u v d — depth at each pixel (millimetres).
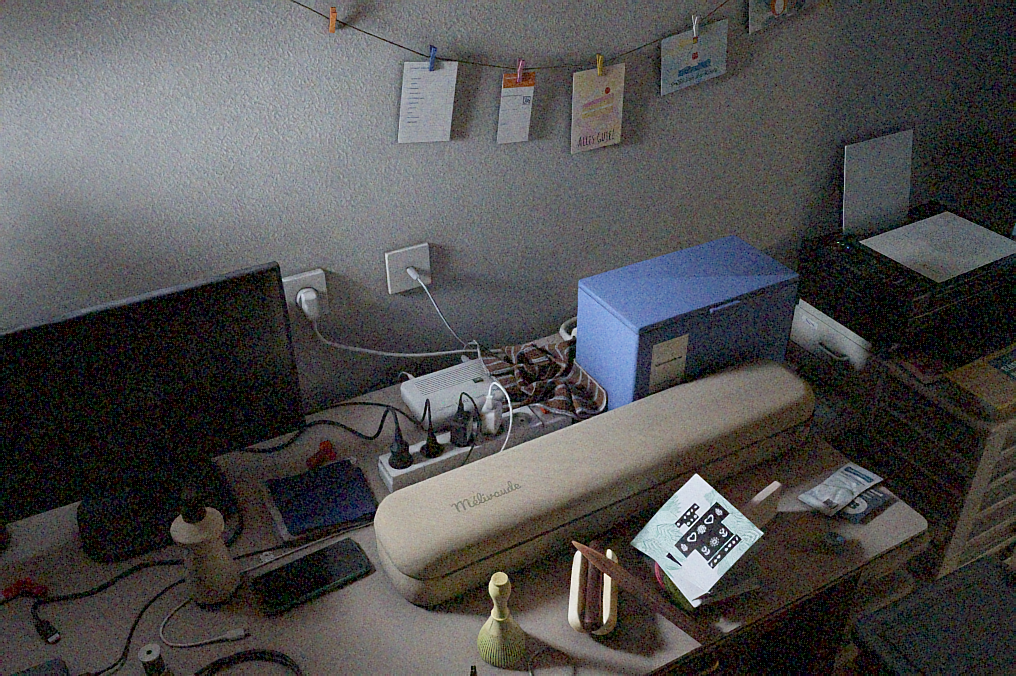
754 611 1226
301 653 1175
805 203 2022
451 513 1240
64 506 1401
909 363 1889
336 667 1158
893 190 2077
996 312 2076
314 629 1207
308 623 1215
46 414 1208
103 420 1254
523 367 1614
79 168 1244
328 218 1468
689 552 1242
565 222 1713
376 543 1335
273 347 1330
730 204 1907
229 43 1262
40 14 1132
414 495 1270
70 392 1210
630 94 1642
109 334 1197
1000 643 1537
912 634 1556
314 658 1169
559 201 1682
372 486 1436
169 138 1284
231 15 1245
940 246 1971
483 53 1460
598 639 1191
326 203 1454
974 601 1613
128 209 1305
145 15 1192
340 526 1351
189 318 1243
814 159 1966
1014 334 1923
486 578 1251
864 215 2056
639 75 1631
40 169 1220
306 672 1151
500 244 1663
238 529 1348
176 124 1280
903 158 2061
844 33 1827
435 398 1569
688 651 1174
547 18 1485
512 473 1306
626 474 1311
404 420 1573
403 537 1206
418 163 1500
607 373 1523
